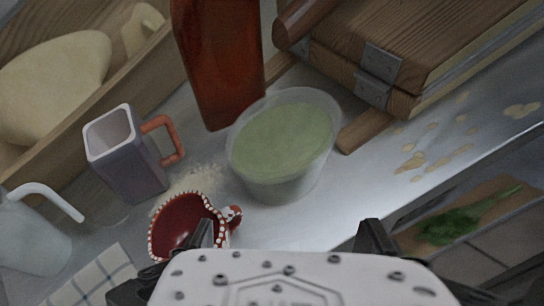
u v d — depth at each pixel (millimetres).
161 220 409
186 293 116
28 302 521
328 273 115
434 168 355
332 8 333
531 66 358
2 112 540
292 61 460
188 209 417
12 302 534
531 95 349
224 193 445
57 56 527
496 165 925
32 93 529
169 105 544
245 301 108
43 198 569
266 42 502
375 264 117
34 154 473
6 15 625
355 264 119
